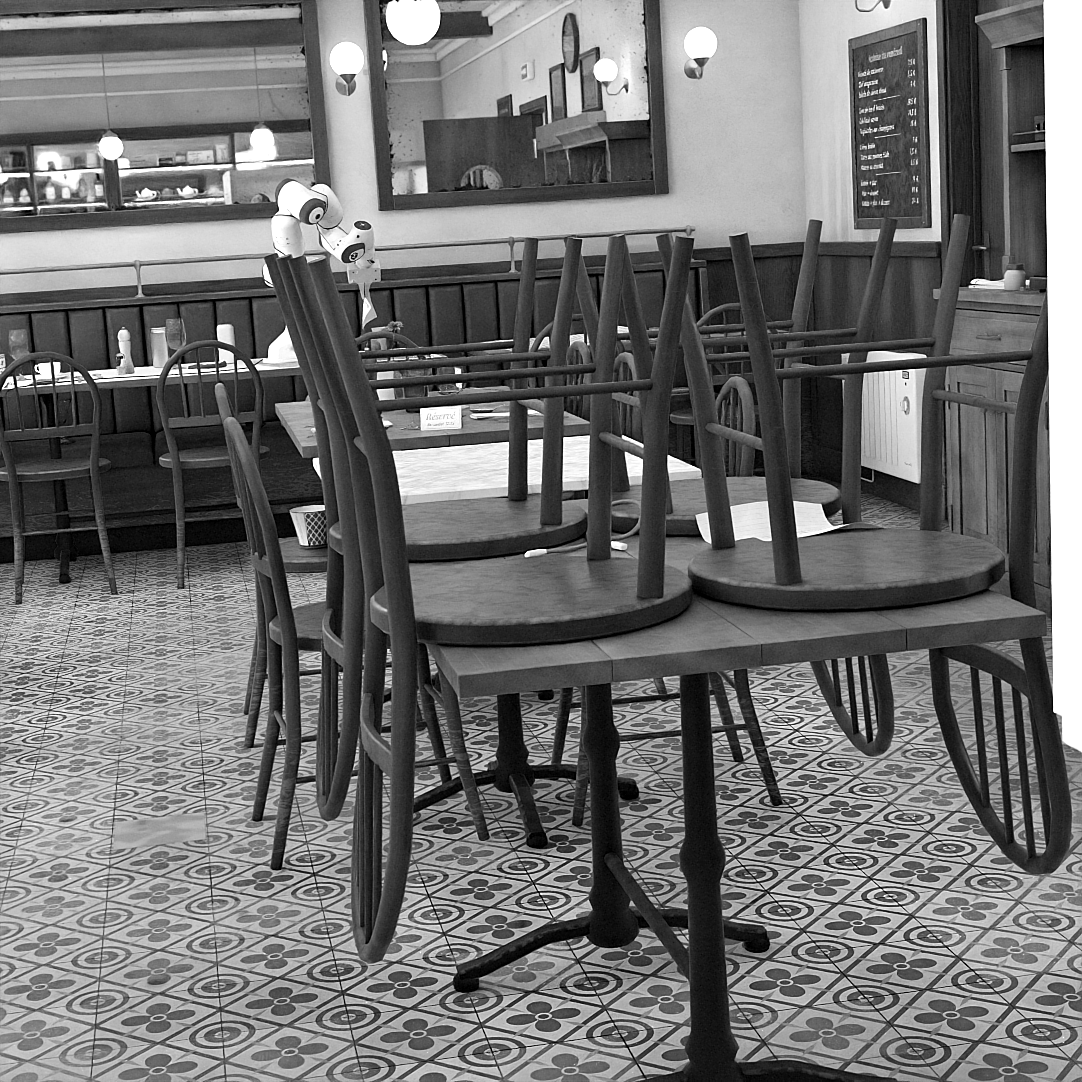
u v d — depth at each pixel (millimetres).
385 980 3135
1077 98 1140
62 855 3884
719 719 4613
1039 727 2354
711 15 8291
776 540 2274
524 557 2763
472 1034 2906
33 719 5026
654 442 2215
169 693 5223
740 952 3162
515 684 2080
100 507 6749
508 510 2998
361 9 7994
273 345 7157
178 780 4374
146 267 7987
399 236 8175
